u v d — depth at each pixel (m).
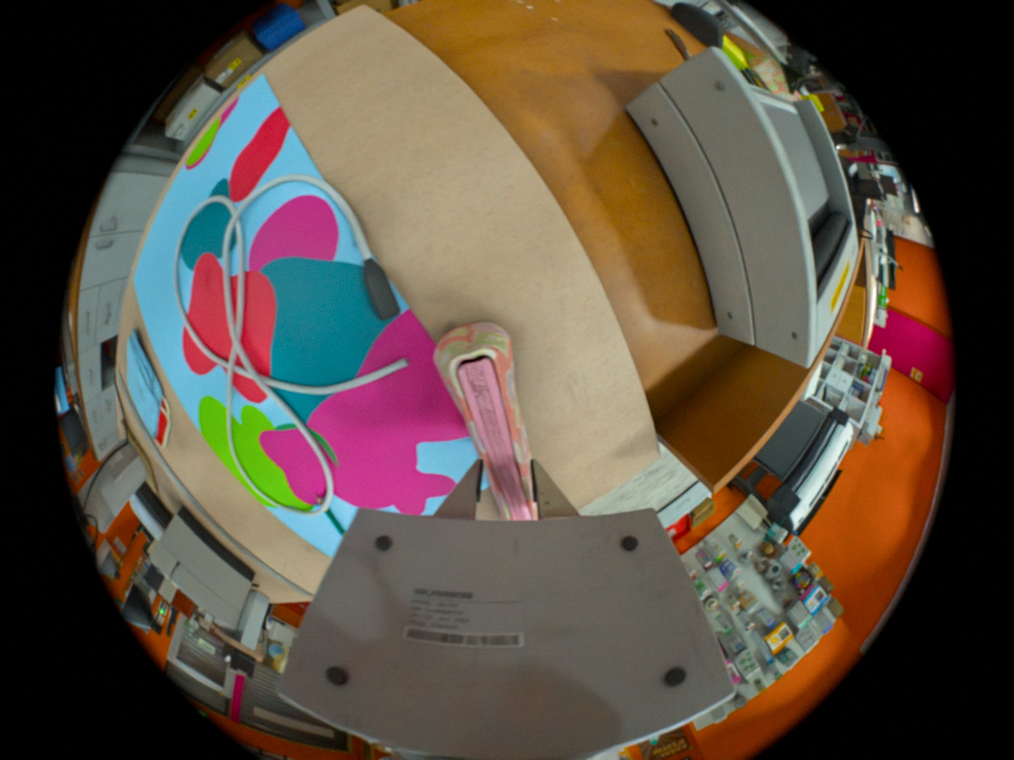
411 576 0.064
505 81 0.116
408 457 0.195
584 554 0.073
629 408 0.212
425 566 0.068
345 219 0.124
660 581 0.057
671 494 1.869
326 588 0.052
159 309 0.089
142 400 0.092
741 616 0.805
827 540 0.767
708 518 1.801
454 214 0.138
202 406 0.140
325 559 0.240
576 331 0.179
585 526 0.084
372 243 0.135
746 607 0.841
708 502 1.662
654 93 0.091
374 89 0.085
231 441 0.157
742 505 1.553
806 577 0.600
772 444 1.490
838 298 0.101
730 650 0.671
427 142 0.114
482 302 0.162
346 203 0.117
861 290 0.416
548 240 0.152
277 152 0.086
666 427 0.246
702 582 1.291
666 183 0.167
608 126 0.142
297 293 0.135
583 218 0.175
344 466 0.189
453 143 0.117
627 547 0.071
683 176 0.142
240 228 0.099
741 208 0.112
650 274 0.200
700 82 0.052
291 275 0.129
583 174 0.160
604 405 0.206
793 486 1.094
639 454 0.237
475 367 0.105
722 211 0.132
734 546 1.337
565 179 0.161
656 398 0.252
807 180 0.085
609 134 0.145
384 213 0.129
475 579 0.065
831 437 1.040
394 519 0.086
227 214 0.092
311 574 0.255
